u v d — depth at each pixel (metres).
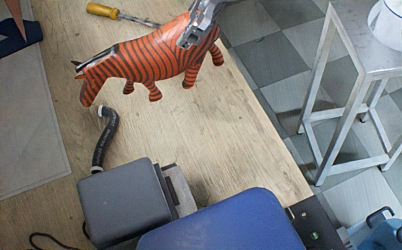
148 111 0.967
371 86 2.072
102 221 0.689
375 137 1.917
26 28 1.129
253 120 0.940
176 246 0.629
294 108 2.024
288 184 0.855
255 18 2.356
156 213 0.692
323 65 1.512
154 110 0.967
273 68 2.159
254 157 0.892
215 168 0.883
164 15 1.129
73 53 1.076
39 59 1.072
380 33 1.158
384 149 1.748
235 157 0.894
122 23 1.123
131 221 0.687
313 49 2.216
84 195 0.715
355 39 1.185
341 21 1.225
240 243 0.627
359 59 1.148
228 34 2.299
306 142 1.924
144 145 0.920
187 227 0.644
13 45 1.101
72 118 0.968
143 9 1.147
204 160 0.894
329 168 1.645
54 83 1.026
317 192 1.791
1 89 1.027
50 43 1.102
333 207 1.751
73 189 0.872
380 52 1.156
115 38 1.094
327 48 1.431
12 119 0.974
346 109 1.312
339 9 1.254
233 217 0.649
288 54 2.204
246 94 0.978
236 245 0.625
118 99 0.989
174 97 0.983
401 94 2.039
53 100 0.999
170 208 0.744
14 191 0.873
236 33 2.300
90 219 0.691
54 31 1.125
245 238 0.630
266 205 0.657
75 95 1.002
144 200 0.706
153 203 0.702
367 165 1.706
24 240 0.815
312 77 1.591
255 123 0.936
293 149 1.908
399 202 1.739
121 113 0.968
